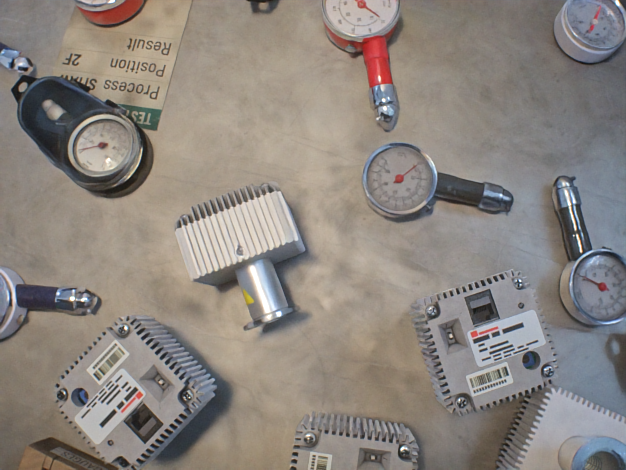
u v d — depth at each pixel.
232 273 0.359
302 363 0.379
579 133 0.419
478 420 0.370
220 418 0.370
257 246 0.328
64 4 0.445
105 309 0.387
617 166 0.413
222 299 0.389
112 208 0.404
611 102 0.425
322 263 0.395
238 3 0.444
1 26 0.440
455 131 0.418
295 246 0.352
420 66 0.431
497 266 0.395
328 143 0.416
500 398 0.294
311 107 0.423
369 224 0.402
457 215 0.404
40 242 0.398
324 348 0.382
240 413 0.371
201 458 0.364
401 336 0.384
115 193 0.394
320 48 0.434
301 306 0.388
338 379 0.377
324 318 0.387
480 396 0.294
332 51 0.433
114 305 0.388
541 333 0.302
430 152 0.415
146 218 0.403
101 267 0.394
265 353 0.381
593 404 0.330
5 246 0.397
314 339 0.383
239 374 0.377
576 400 0.330
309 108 0.422
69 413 0.291
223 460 0.364
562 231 0.401
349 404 0.373
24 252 0.396
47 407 0.370
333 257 0.396
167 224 0.402
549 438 0.325
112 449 0.287
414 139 0.417
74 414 0.291
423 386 0.376
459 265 0.395
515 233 0.401
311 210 0.404
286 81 0.428
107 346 0.300
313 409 0.372
